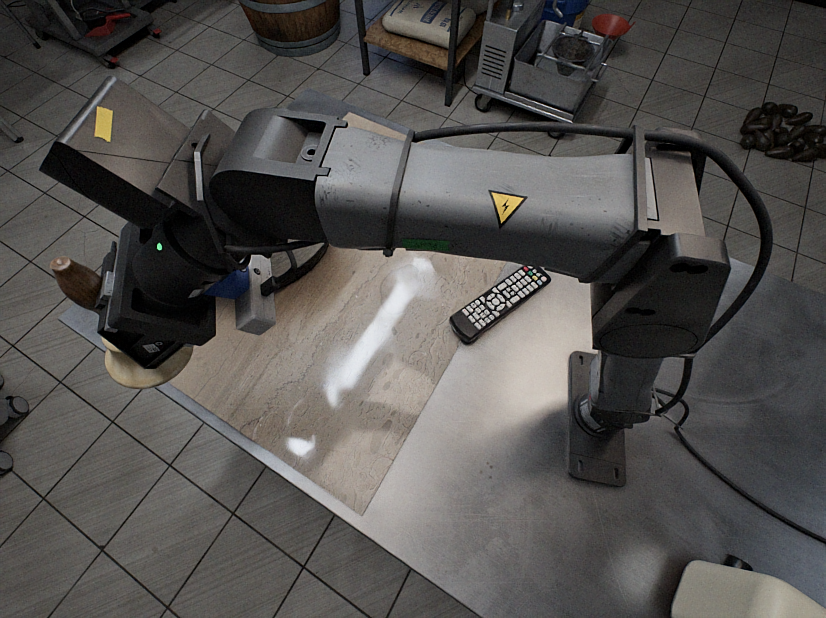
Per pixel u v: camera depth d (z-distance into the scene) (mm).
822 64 2371
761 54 2421
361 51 2238
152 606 1213
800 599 357
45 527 1312
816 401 587
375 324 646
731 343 629
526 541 510
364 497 532
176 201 227
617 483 530
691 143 196
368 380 604
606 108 2213
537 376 607
